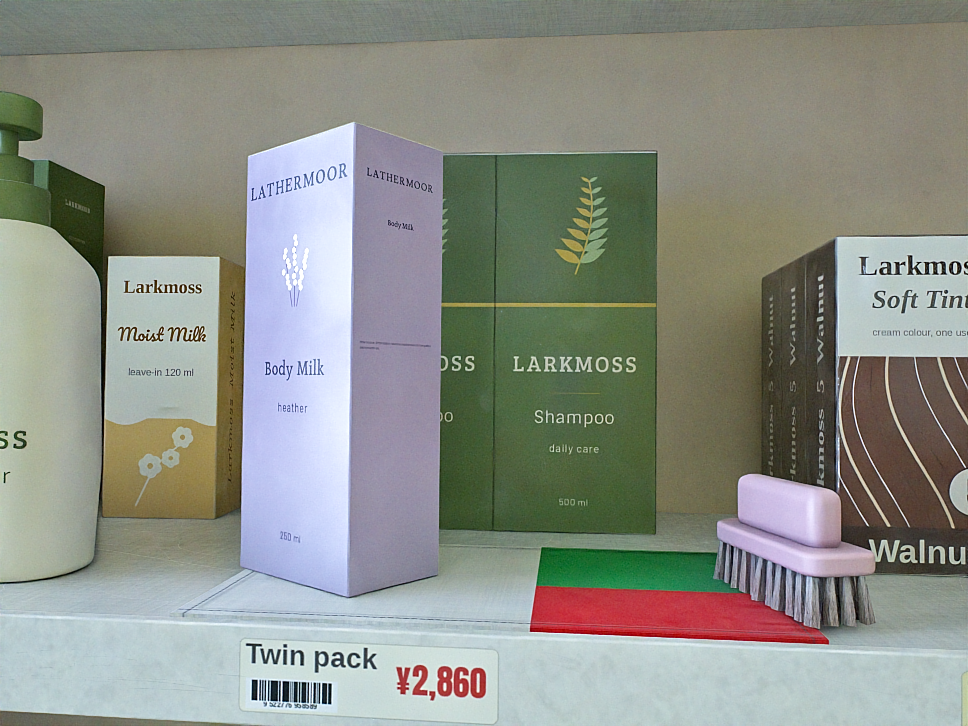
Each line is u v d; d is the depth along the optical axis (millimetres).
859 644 257
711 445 524
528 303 451
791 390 428
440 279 335
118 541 410
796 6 495
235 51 566
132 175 571
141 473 479
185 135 568
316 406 311
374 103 554
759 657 245
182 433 479
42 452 325
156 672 265
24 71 582
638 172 448
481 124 546
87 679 267
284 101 561
